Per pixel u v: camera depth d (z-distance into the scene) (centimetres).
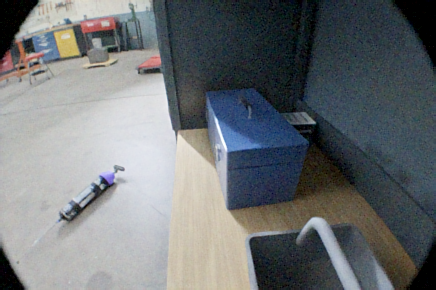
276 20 86.5
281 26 88.2
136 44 574.4
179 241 53.7
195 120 110.4
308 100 99.7
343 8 65.4
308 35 85.5
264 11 83.9
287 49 94.4
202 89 101.2
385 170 57.8
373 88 59.2
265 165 53.5
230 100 78.0
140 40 569.7
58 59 505.9
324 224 32.0
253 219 58.8
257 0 81.1
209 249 51.6
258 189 58.3
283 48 94.0
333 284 42.2
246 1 81.0
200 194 67.7
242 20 85.3
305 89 101.3
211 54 92.3
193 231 56.1
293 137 53.8
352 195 64.6
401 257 45.2
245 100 65.9
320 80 87.5
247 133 56.3
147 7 519.4
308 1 77.3
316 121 87.7
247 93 84.1
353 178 67.5
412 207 44.9
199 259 49.4
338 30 70.7
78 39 497.3
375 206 58.0
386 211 53.7
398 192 49.4
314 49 88.5
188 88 100.1
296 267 46.3
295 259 45.9
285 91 106.8
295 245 42.9
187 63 93.3
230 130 58.1
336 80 76.8
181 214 61.1
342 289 41.0
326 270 45.0
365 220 56.1
